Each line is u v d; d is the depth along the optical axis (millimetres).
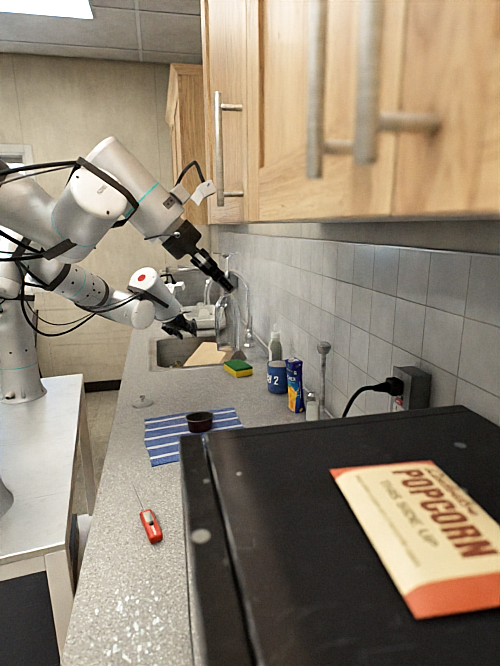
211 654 254
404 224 827
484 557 303
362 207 303
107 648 568
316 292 1296
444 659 248
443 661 246
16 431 1268
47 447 1174
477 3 188
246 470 440
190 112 2016
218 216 986
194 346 2163
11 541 824
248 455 469
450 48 206
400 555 309
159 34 2851
